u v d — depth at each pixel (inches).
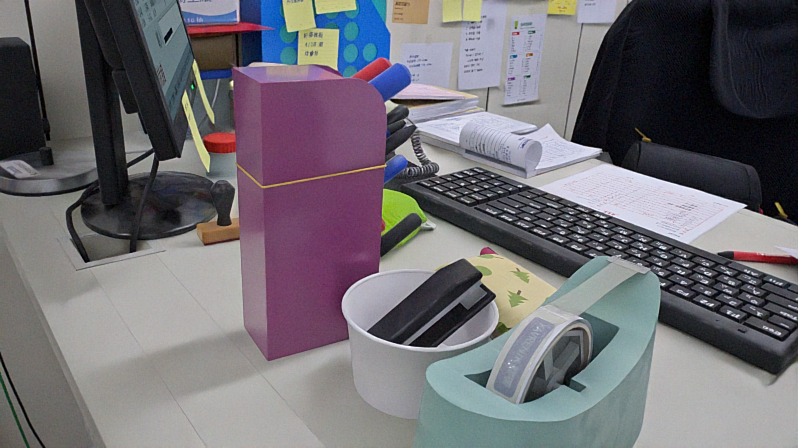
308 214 17.53
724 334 20.17
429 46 51.74
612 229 26.84
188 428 15.94
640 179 36.41
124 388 17.19
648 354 15.27
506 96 59.13
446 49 52.93
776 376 19.42
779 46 47.92
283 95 15.89
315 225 17.78
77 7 23.89
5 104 32.00
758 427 17.20
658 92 51.82
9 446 42.12
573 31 61.82
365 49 44.19
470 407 11.38
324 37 41.73
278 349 18.70
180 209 27.19
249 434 15.88
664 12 49.85
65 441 44.45
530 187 31.37
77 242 25.02
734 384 18.93
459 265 17.53
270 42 39.60
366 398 17.21
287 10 39.50
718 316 20.84
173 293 21.91
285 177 16.75
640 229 27.02
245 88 16.45
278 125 16.11
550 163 37.27
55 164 30.93
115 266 23.43
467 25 53.40
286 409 16.81
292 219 17.33
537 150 35.58
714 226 30.44
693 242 28.55
